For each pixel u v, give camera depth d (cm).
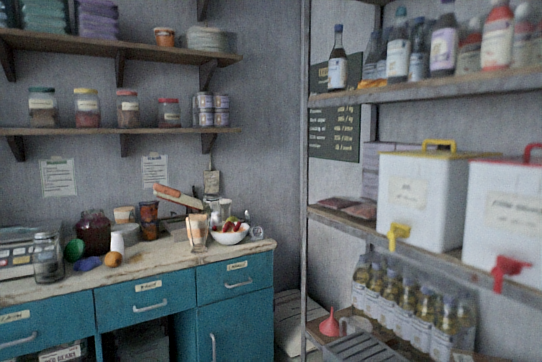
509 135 101.8
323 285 191.4
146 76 153.4
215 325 127.6
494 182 68.6
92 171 147.3
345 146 164.6
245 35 175.0
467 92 72.9
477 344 115.4
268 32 181.4
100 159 148.3
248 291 133.0
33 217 138.5
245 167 184.9
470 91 72.3
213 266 123.8
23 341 93.5
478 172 71.2
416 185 84.9
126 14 146.1
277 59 186.3
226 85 173.3
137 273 110.1
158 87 156.6
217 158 175.9
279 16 183.5
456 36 82.6
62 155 140.9
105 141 148.4
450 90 76.2
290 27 187.8
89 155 145.9
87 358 134.1
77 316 102.8
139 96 153.0
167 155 162.5
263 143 188.7
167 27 142.4
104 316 106.8
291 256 209.0
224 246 131.6
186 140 166.5
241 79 177.0
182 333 143.8
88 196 147.8
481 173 70.7
